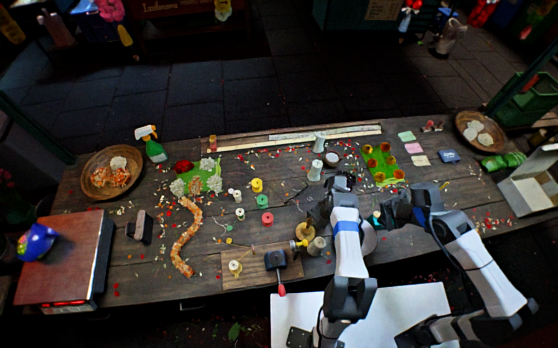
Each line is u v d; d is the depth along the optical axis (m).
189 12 2.563
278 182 1.094
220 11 0.708
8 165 1.513
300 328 0.765
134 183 1.072
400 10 2.870
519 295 0.412
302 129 1.232
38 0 2.106
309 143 1.219
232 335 1.354
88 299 0.701
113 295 0.819
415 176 1.130
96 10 2.330
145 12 2.461
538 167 1.035
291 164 1.147
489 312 0.437
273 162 1.151
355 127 1.246
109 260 0.885
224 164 1.138
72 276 0.732
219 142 1.192
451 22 2.848
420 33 3.191
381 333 0.764
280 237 0.960
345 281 0.451
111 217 0.980
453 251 0.500
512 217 1.017
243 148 1.176
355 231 0.536
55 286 0.711
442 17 3.514
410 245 0.949
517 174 1.044
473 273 0.467
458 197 1.073
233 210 1.016
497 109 1.303
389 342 0.749
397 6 2.819
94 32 2.525
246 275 0.862
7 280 0.799
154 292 0.833
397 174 1.091
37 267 0.739
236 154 1.172
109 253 0.900
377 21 2.975
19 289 0.697
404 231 0.981
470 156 1.209
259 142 1.198
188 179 1.083
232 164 1.139
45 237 0.722
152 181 1.080
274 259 0.820
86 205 1.006
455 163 1.158
